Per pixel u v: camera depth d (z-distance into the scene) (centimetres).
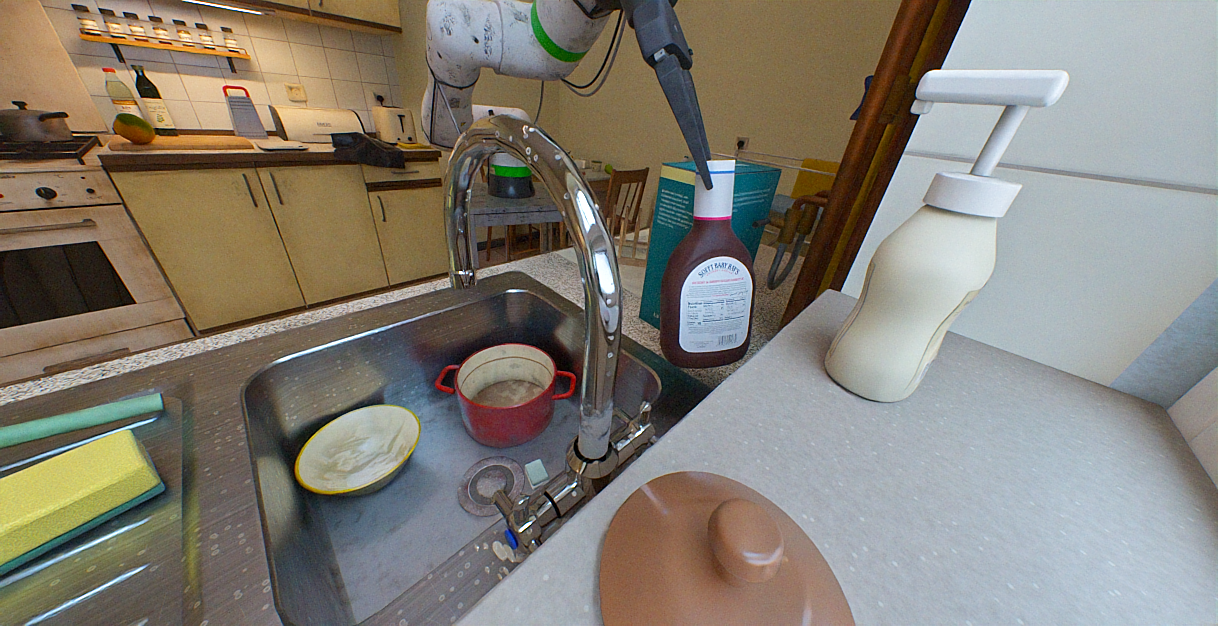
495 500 25.8
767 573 9.4
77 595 23.5
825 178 113.9
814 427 19.0
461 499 48.0
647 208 276.1
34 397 35.9
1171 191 21.3
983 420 20.7
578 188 19.3
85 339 140.3
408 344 54.9
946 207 17.9
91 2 144.3
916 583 12.8
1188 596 13.3
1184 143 20.6
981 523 15.1
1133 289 23.2
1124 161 22.1
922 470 17.2
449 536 44.0
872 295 20.1
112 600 23.7
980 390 23.2
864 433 19.0
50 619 22.6
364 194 187.6
